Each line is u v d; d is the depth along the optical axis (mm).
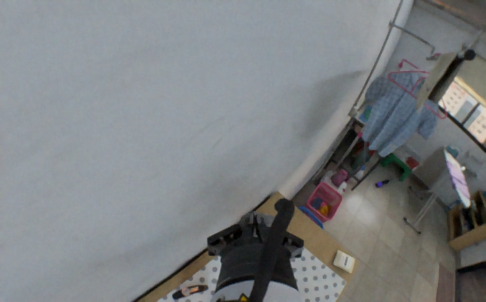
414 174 2246
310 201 1745
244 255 134
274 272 113
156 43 103
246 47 172
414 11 1171
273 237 68
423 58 1430
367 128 904
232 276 112
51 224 94
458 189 998
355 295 1095
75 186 108
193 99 169
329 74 406
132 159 152
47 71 51
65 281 128
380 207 1803
